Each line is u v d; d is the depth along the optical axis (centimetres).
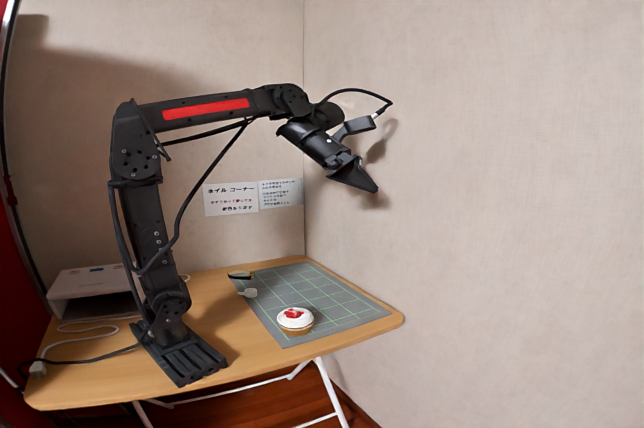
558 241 30.3
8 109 44.3
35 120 48.8
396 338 60.6
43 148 51.7
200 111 35.1
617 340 22.5
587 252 27.1
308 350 44.4
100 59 51.7
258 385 87.0
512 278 36.4
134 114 28.6
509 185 35.5
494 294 39.1
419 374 54.5
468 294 43.4
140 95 59.6
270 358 41.9
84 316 47.9
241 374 37.7
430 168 47.2
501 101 33.6
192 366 35.5
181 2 55.0
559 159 28.9
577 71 23.7
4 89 38.7
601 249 25.5
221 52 65.1
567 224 29.1
